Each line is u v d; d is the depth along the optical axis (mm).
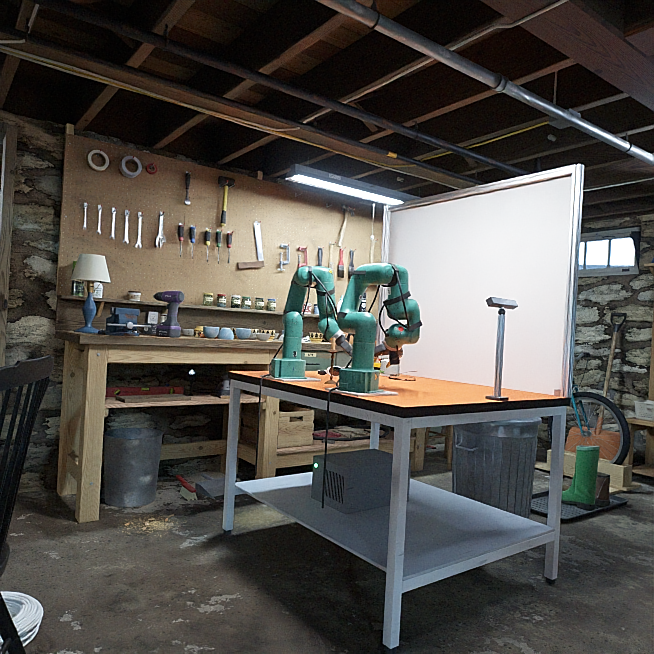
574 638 1814
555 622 1911
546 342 2323
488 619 1906
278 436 3299
